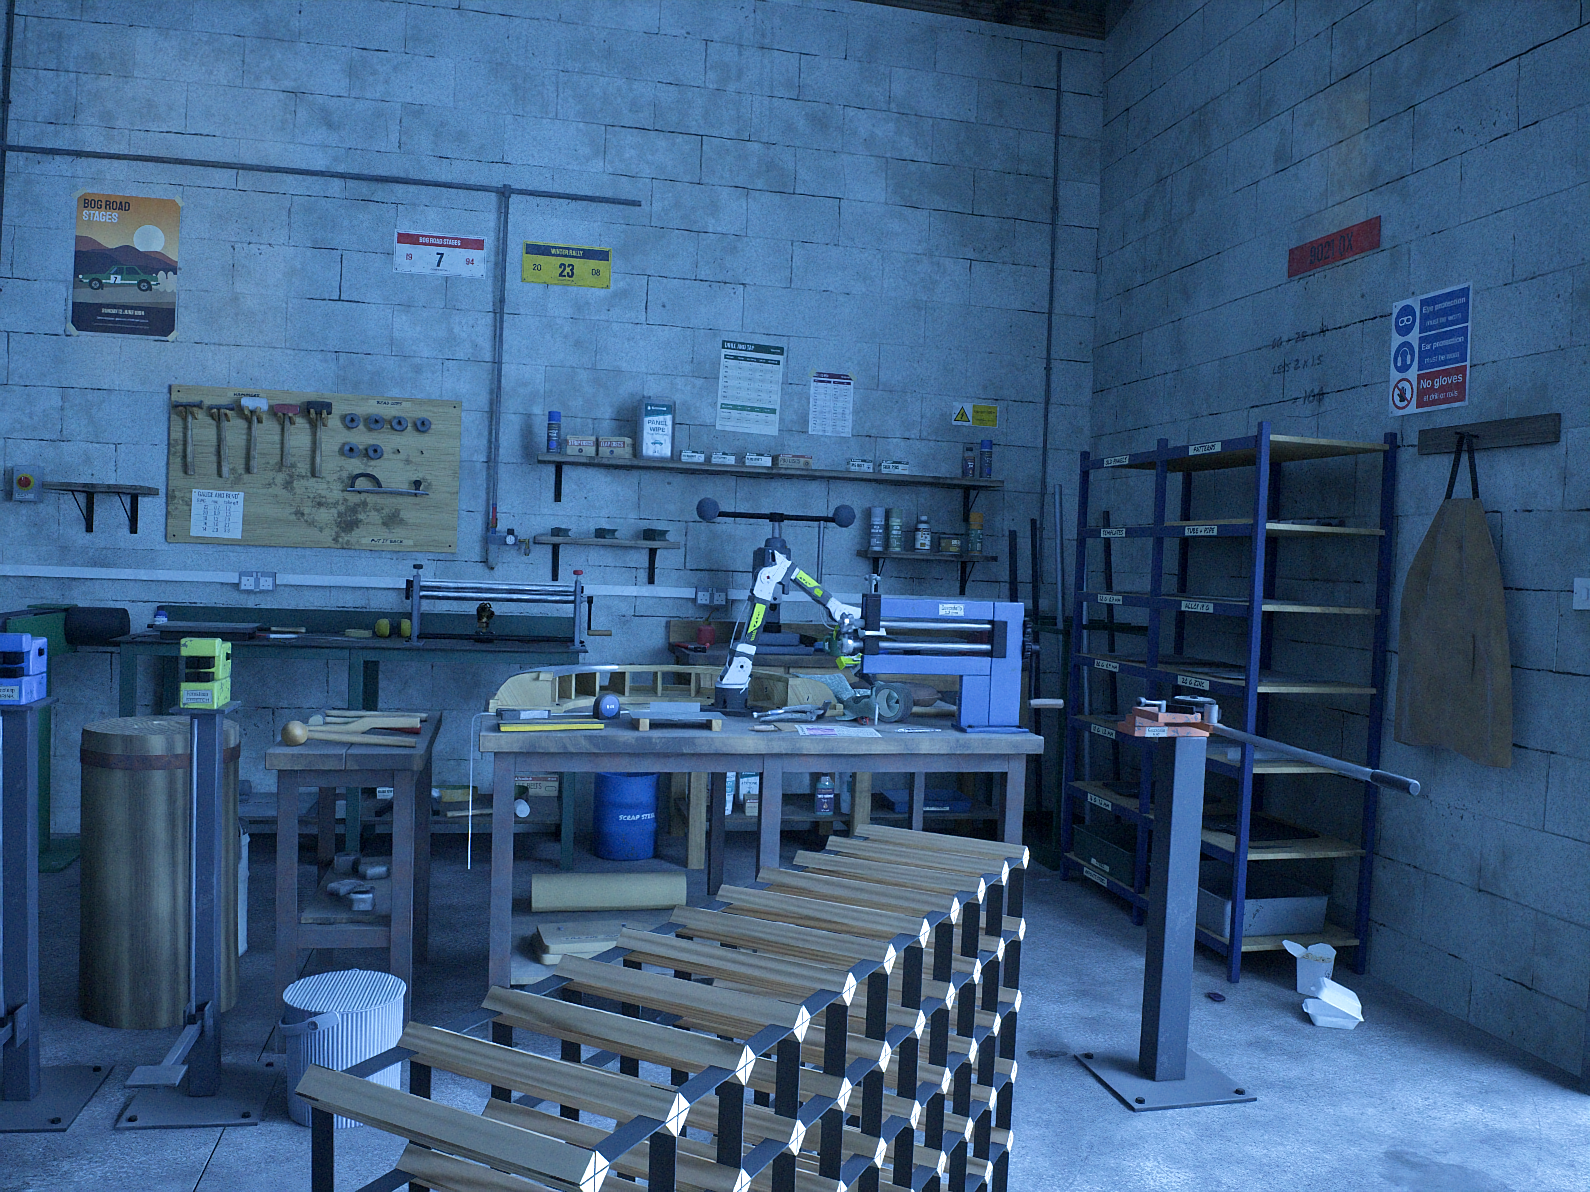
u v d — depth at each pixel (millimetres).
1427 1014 3645
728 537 5778
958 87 5950
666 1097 732
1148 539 5580
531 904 3555
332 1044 2648
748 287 5750
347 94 5298
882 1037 1048
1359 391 4175
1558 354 3343
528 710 3195
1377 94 4103
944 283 5976
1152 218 5616
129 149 5102
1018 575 6128
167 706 5143
